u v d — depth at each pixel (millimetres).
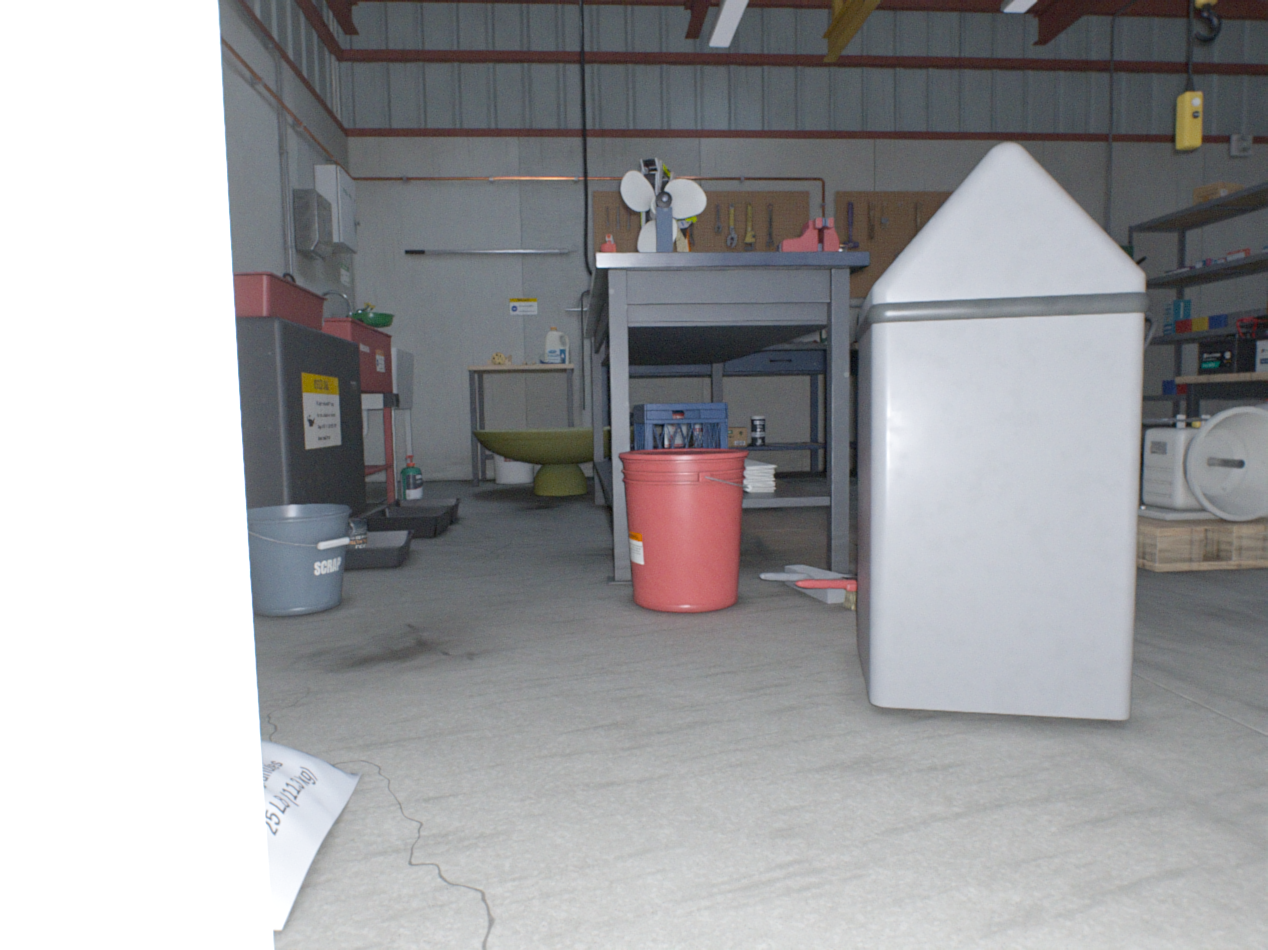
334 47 5349
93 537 203
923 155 5850
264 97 4037
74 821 192
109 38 215
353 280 5629
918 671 1198
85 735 198
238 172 3696
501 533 3183
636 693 1343
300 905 773
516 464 5383
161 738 241
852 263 2160
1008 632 1166
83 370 201
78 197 200
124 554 217
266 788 865
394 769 1070
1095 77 5968
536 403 5792
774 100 5810
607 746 1132
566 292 5743
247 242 3784
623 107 5736
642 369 5173
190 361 318
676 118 5770
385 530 3083
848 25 5190
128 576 219
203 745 331
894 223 5851
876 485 1196
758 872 815
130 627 219
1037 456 1137
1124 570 1125
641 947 703
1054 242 1109
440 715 1261
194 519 323
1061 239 1107
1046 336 1121
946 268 1142
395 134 5572
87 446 202
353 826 922
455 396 5746
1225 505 2317
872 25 5817
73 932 190
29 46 182
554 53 5606
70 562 194
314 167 4807
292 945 713
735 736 1158
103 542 208
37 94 185
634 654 1560
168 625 326
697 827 906
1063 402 1124
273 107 4160
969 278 1137
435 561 2599
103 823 204
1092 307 1100
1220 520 2331
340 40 5559
